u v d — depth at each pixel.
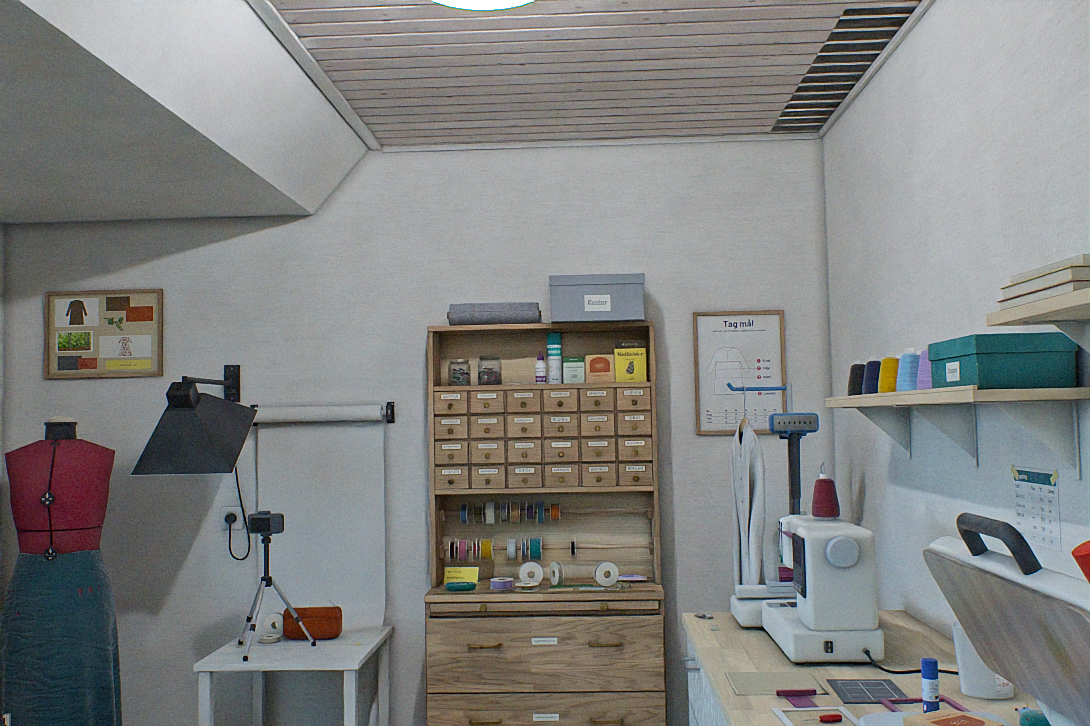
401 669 3.819
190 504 3.889
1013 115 2.130
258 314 3.919
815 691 2.072
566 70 3.105
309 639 3.482
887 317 3.065
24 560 3.464
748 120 3.673
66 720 3.409
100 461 3.542
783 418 3.186
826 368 3.813
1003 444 2.221
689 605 3.786
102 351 3.930
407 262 3.905
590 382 3.694
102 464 3.546
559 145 3.886
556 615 3.766
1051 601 1.210
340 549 3.824
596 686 3.434
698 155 3.879
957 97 2.448
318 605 3.808
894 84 2.943
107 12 2.136
